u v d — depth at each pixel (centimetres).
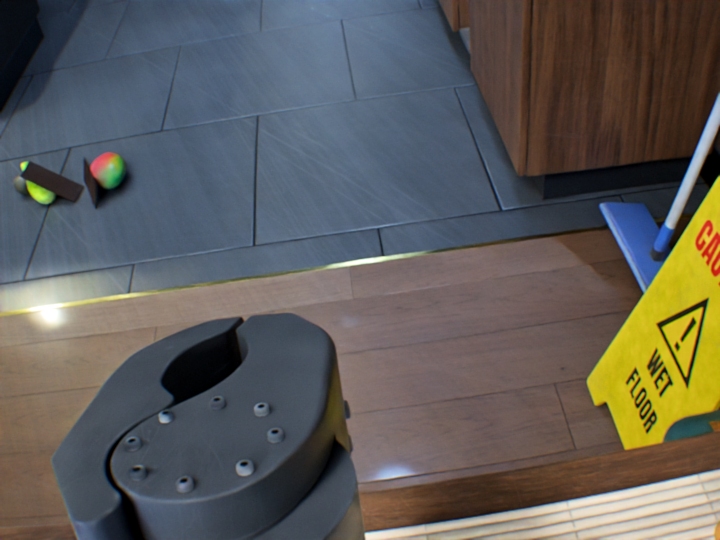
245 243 175.7
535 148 162.6
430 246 167.9
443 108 210.1
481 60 188.2
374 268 164.5
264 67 240.5
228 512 14.0
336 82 227.6
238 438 15.7
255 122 215.6
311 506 15.2
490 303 153.2
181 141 212.7
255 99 225.4
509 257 162.6
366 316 154.3
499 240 167.0
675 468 40.8
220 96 229.4
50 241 185.0
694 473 40.3
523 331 146.7
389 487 124.6
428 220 174.9
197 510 13.8
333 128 208.3
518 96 155.0
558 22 141.3
